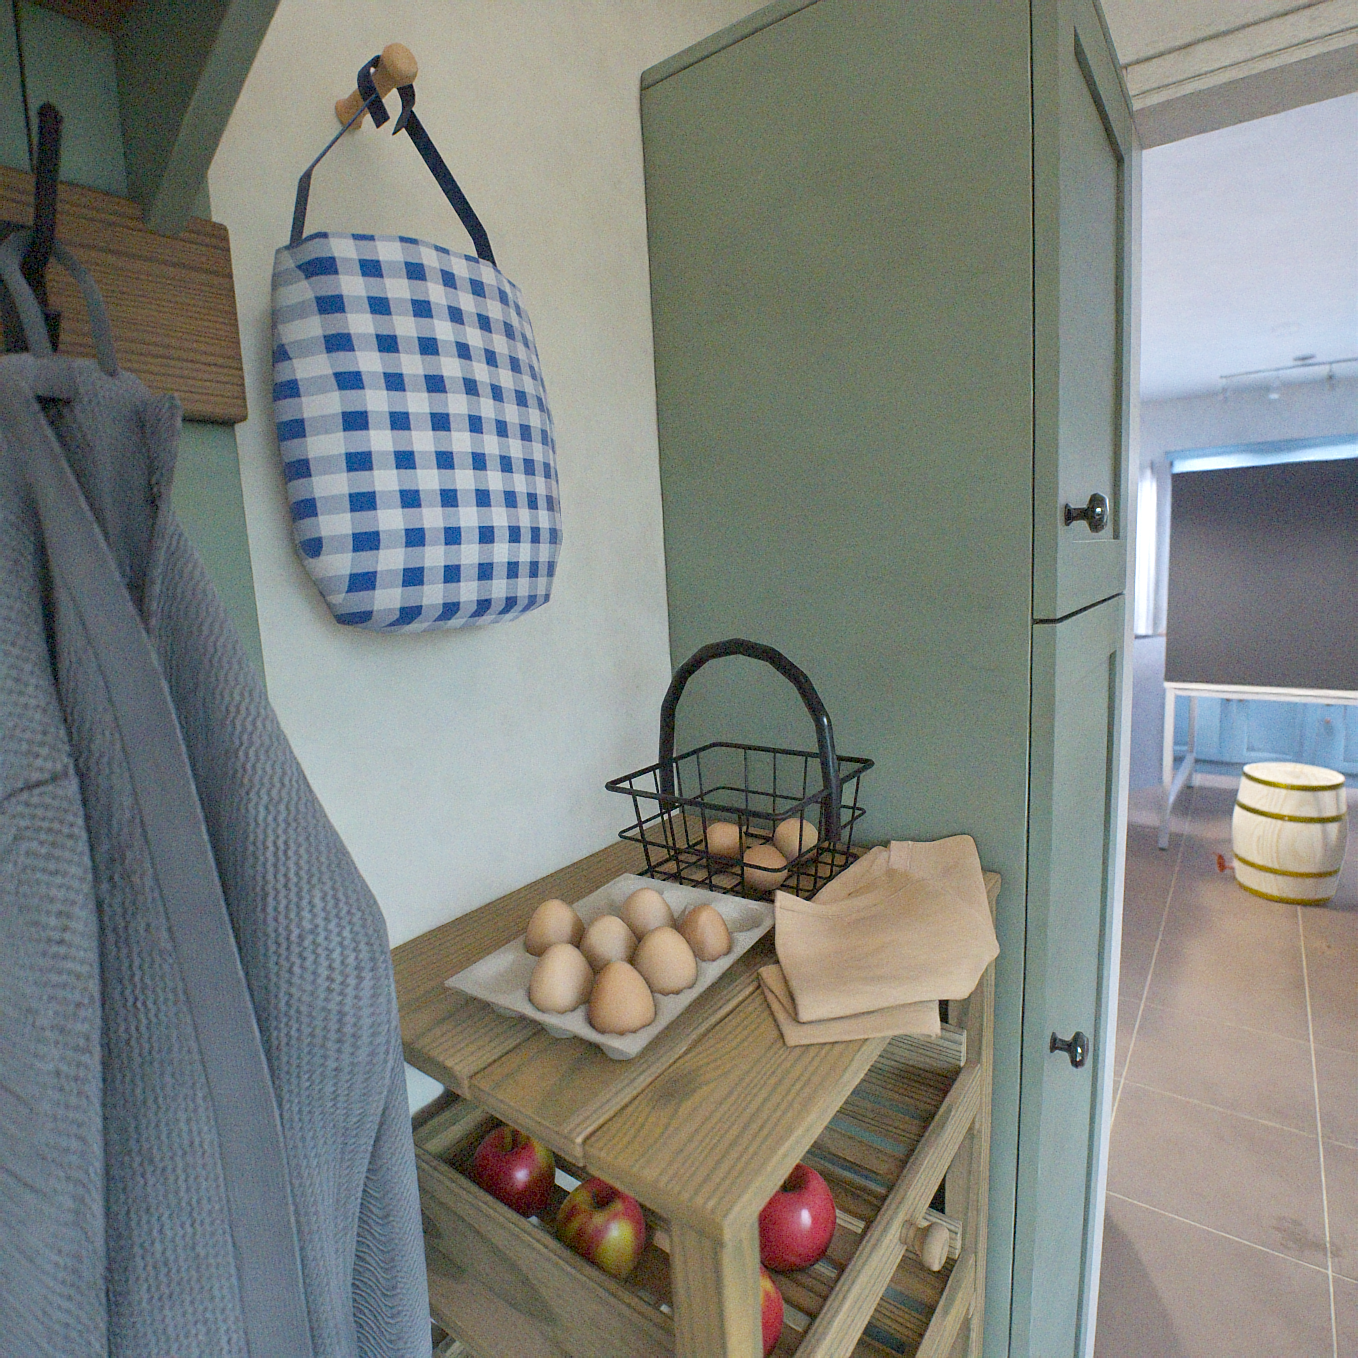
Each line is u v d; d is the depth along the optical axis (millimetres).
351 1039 412
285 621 545
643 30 813
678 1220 362
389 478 474
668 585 888
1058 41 581
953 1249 736
